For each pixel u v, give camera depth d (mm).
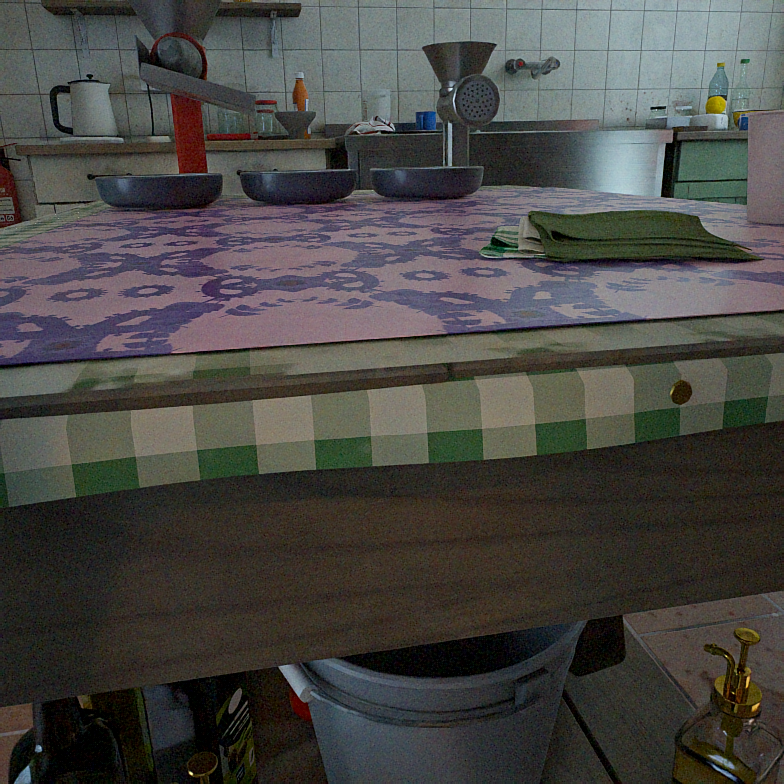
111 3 2504
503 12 2917
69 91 2564
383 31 2852
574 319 282
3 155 2680
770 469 366
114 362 243
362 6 2810
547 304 310
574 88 3068
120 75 2721
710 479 361
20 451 207
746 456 360
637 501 356
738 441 357
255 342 258
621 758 775
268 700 870
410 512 333
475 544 345
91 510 302
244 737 687
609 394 239
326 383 225
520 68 2894
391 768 593
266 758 786
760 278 359
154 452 217
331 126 2907
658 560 370
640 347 250
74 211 992
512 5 2916
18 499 209
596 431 239
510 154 2506
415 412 228
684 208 780
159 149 2297
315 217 781
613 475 348
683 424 248
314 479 318
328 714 611
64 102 2713
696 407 248
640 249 426
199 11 1177
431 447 230
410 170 993
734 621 1311
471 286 356
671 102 3170
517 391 232
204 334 272
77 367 238
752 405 254
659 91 3144
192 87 1054
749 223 614
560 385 235
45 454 209
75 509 301
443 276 387
